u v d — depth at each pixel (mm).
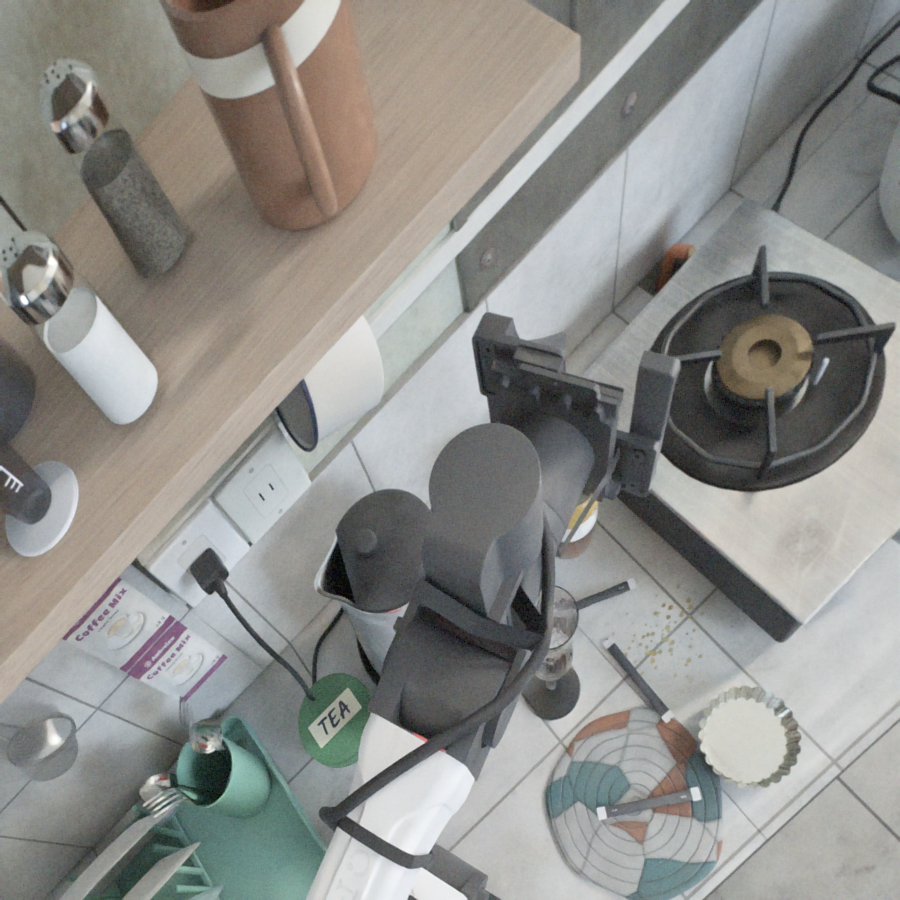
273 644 878
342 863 363
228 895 842
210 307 354
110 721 766
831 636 689
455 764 357
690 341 718
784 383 644
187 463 335
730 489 670
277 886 823
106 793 863
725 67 686
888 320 657
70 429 369
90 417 366
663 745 717
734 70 698
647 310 745
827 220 789
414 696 374
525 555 336
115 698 744
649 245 809
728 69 691
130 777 874
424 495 867
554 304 768
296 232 346
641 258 817
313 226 339
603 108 624
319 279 333
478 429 323
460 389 764
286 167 310
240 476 592
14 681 358
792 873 1323
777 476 655
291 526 738
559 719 763
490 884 747
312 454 698
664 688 732
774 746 682
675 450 695
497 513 309
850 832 1307
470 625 350
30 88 364
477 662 367
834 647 686
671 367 342
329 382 527
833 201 792
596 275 782
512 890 738
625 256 793
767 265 711
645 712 730
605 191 694
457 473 321
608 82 603
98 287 389
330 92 292
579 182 668
